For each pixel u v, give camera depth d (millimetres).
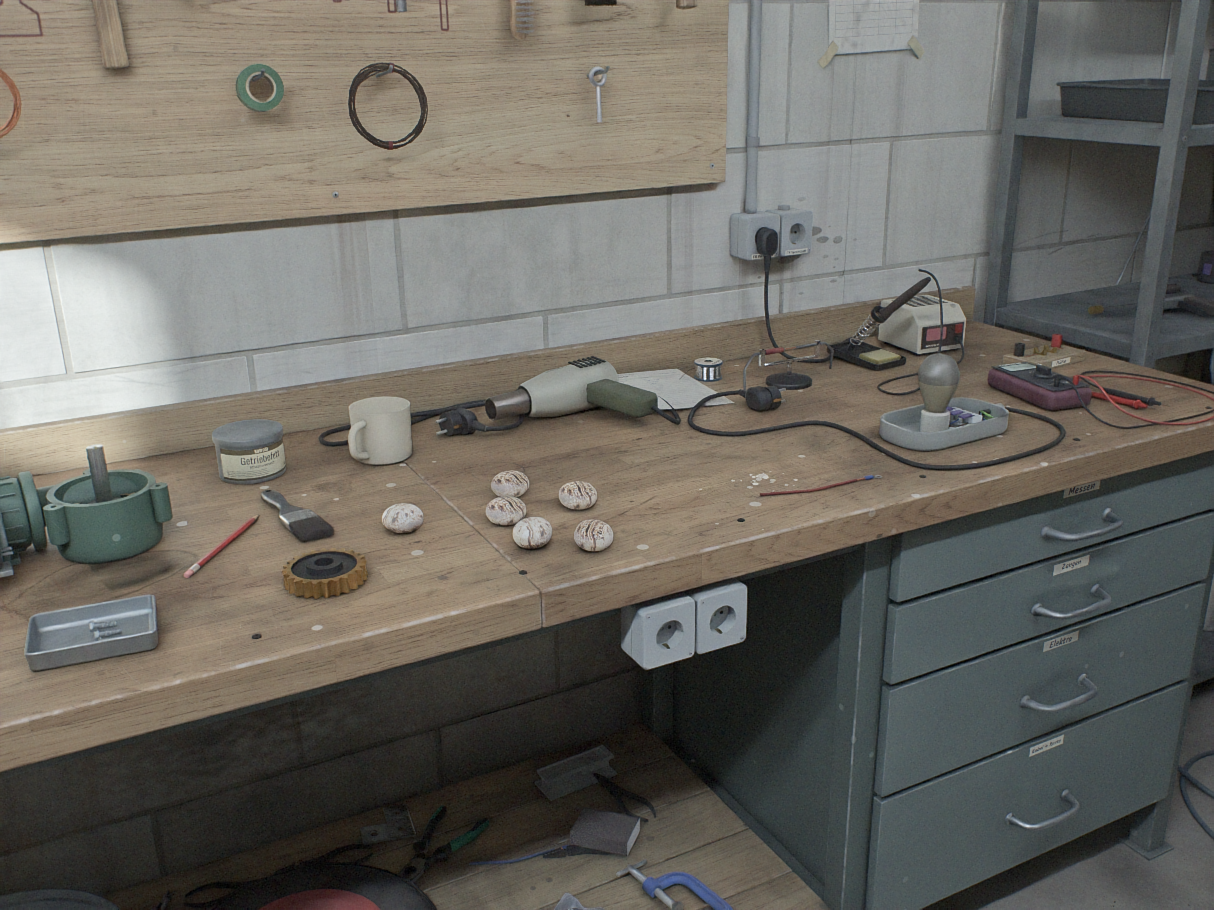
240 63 1591
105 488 1343
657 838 1923
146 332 1663
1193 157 2620
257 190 1652
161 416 1653
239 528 1394
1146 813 2101
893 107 2176
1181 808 2241
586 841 1886
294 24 1609
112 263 1614
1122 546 1762
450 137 1763
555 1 1776
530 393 1751
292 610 1205
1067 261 2525
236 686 1105
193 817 1931
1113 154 2495
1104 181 2507
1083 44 2353
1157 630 1876
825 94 2094
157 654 1123
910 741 1661
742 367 2057
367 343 1825
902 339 2131
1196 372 2864
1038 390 1799
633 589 1299
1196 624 1926
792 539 1391
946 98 2229
